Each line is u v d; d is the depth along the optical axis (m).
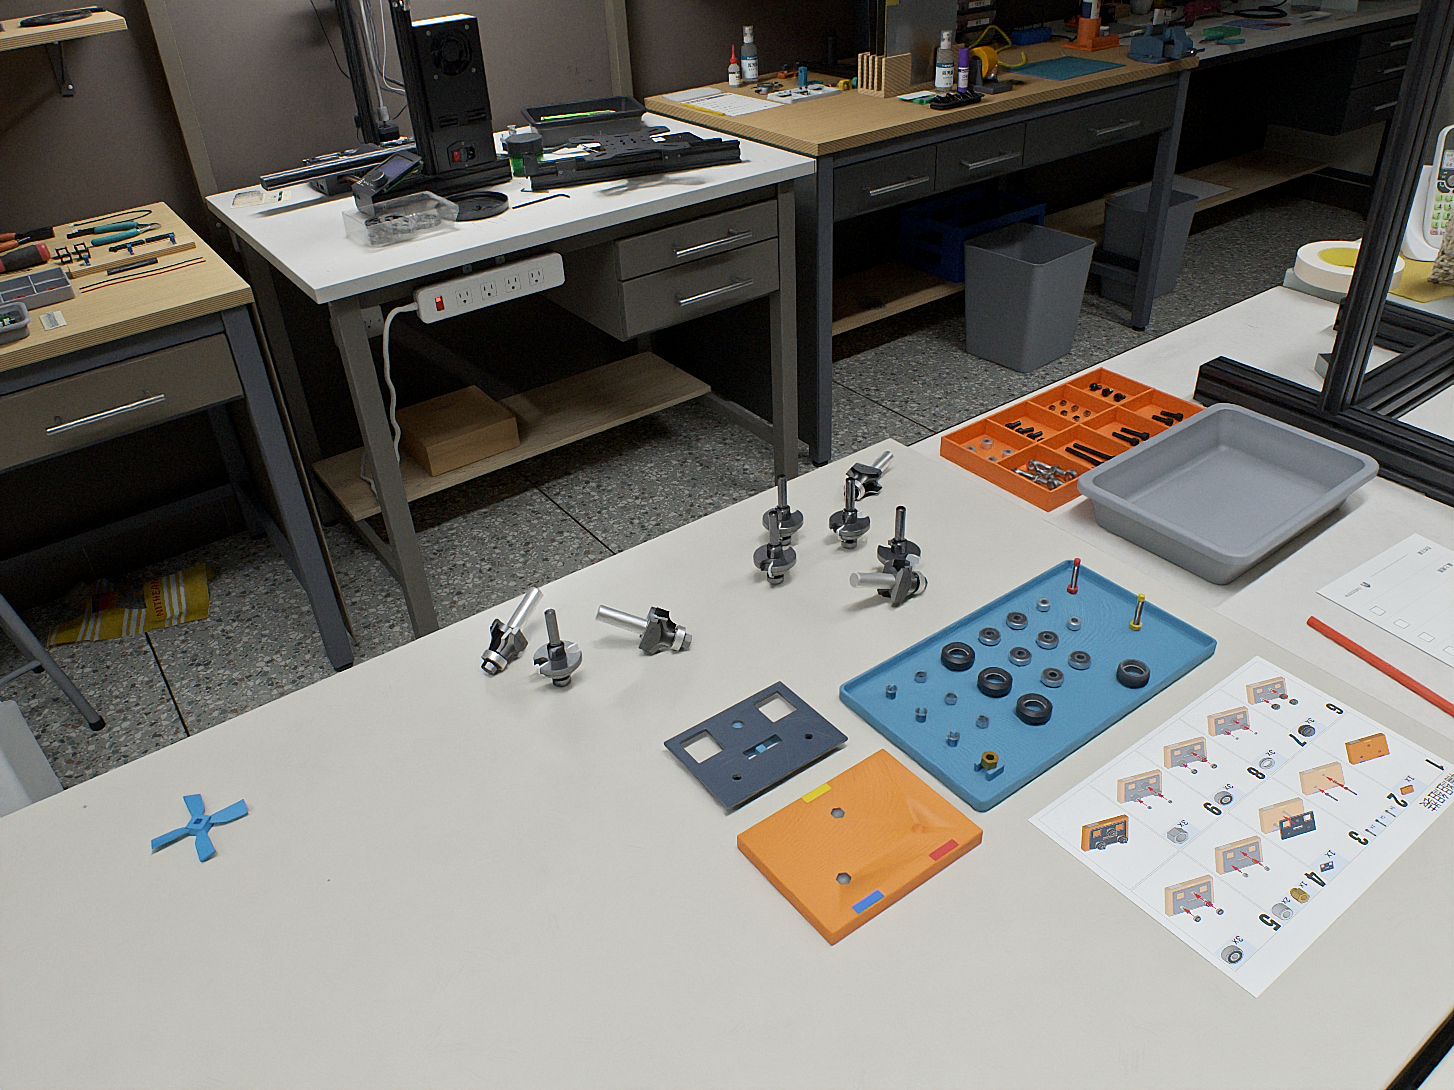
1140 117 2.705
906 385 2.921
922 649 0.801
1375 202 0.920
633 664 0.813
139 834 0.694
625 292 1.954
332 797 0.714
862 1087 0.532
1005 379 2.921
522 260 1.799
